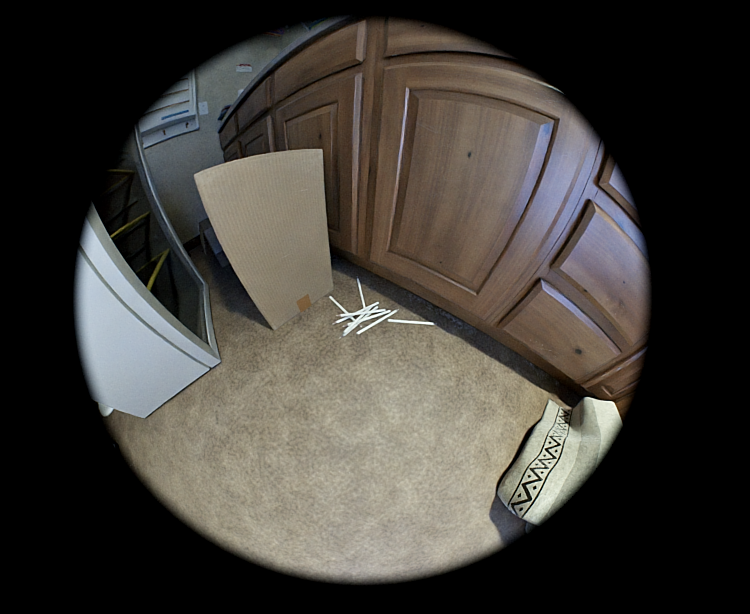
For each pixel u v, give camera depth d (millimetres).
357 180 358
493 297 314
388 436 287
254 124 377
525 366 381
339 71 145
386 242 428
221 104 361
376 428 301
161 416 185
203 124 385
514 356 413
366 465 239
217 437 221
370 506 167
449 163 211
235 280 620
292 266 395
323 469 227
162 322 180
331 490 192
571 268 150
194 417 233
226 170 156
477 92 85
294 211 309
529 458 150
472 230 268
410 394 358
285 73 155
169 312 210
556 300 199
